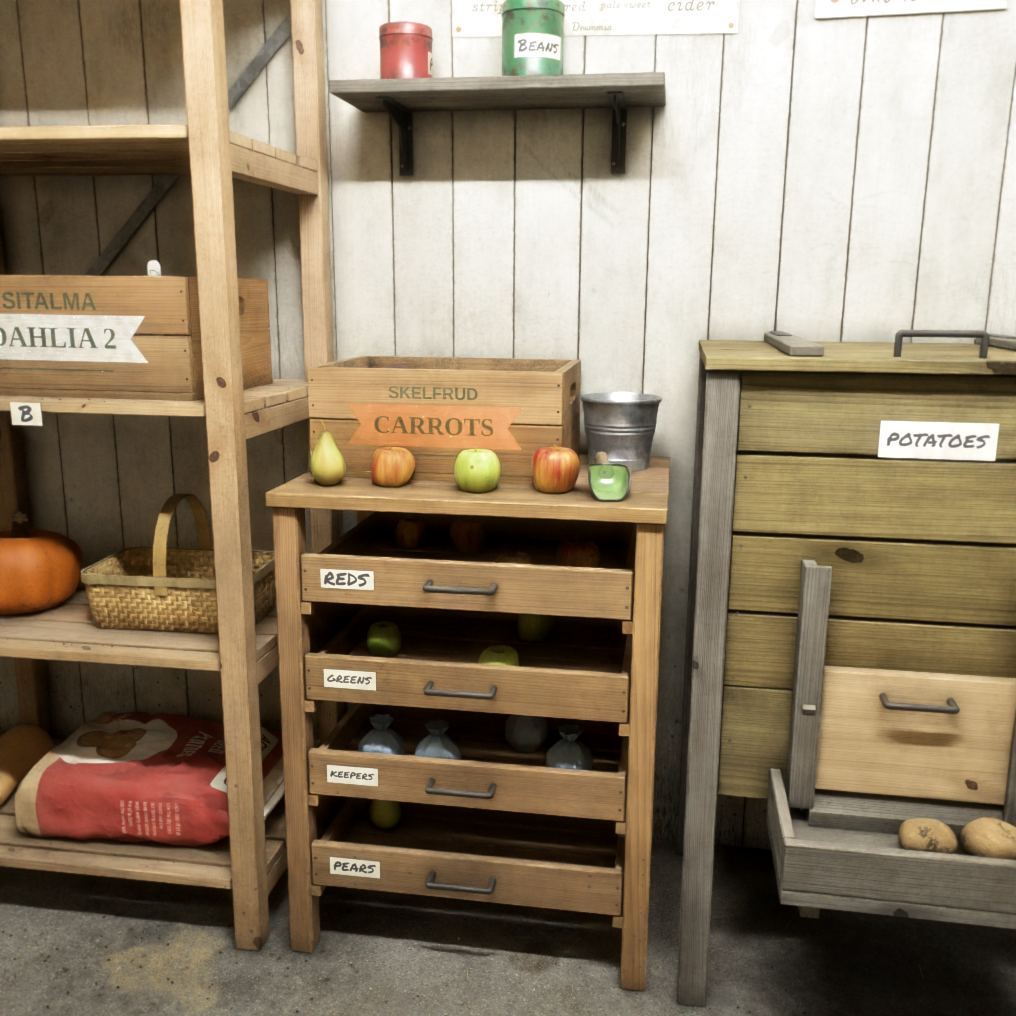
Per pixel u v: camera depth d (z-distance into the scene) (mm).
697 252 1800
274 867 1759
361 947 1715
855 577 1408
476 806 1591
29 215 1986
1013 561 1370
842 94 1708
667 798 2034
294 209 1899
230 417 1504
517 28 1639
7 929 1760
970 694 1392
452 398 1592
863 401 1356
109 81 1904
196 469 2046
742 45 1717
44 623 1770
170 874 1699
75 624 1766
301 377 1968
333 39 1822
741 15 1708
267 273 1934
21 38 1913
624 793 1547
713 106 1744
